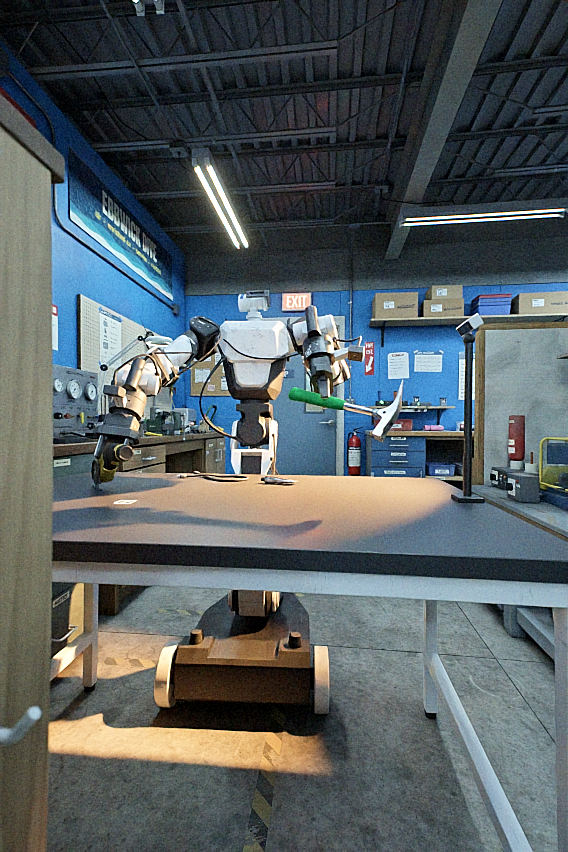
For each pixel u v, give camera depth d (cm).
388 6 230.0
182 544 63.5
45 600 32.8
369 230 454.5
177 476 139.0
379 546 63.1
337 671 166.9
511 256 435.1
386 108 305.9
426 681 141.1
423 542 65.4
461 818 106.8
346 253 454.6
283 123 320.8
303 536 68.3
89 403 257.8
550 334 250.1
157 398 395.8
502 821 82.7
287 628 166.4
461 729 106.4
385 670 168.0
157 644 186.6
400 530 72.7
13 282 29.3
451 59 206.7
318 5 233.3
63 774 119.2
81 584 170.4
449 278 442.3
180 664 140.9
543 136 334.8
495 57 265.8
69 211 268.5
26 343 30.6
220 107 288.7
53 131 251.2
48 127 249.9
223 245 473.5
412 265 446.6
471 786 115.9
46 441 32.7
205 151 259.3
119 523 76.7
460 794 113.4
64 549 65.4
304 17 235.8
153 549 63.9
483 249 438.2
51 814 107.5
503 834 80.9
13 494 29.4
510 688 158.1
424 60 264.7
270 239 467.2
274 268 463.9
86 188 286.0
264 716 141.5
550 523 155.9
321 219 401.8
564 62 262.9
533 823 106.1
